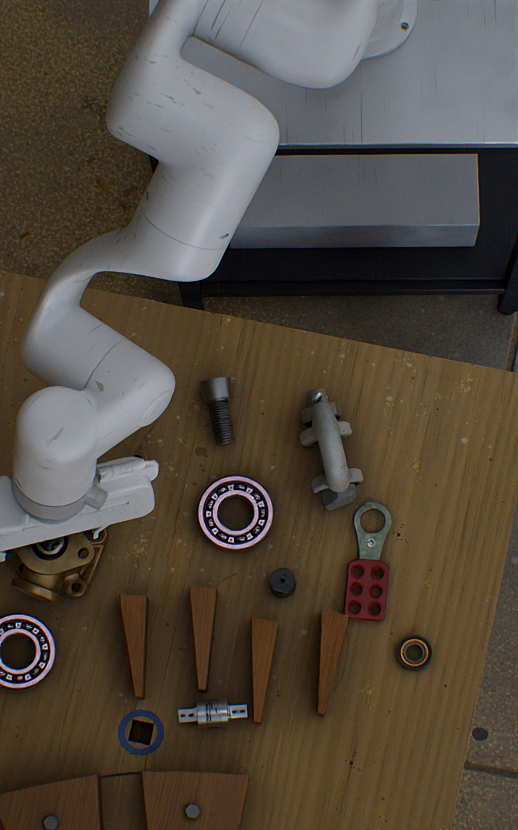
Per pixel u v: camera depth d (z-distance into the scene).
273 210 2.845
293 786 2.151
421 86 2.357
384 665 2.173
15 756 2.163
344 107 2.354
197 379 2.237
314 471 2.215
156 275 1.885
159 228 1.864
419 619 2.182
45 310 1.946
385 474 2.212
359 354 2.239
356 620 2.183
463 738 2.156
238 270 2.934
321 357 2.239
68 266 1.925
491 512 2.202
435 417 2.223
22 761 2.162
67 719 2.169
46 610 2.192
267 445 2.221
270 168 2.857
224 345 2.244
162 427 2.228
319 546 2.199
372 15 1.856
